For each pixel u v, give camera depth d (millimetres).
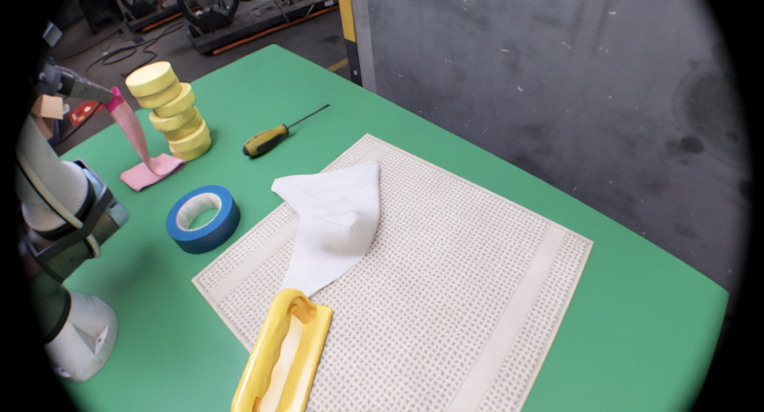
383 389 365
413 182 583
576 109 602
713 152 449
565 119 630
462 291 438
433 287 446
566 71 577
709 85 409
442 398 353
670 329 372
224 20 3086
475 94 764
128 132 568
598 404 331
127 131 566
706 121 437
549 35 564
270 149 685
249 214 567
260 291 462
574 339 383
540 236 485
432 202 548
